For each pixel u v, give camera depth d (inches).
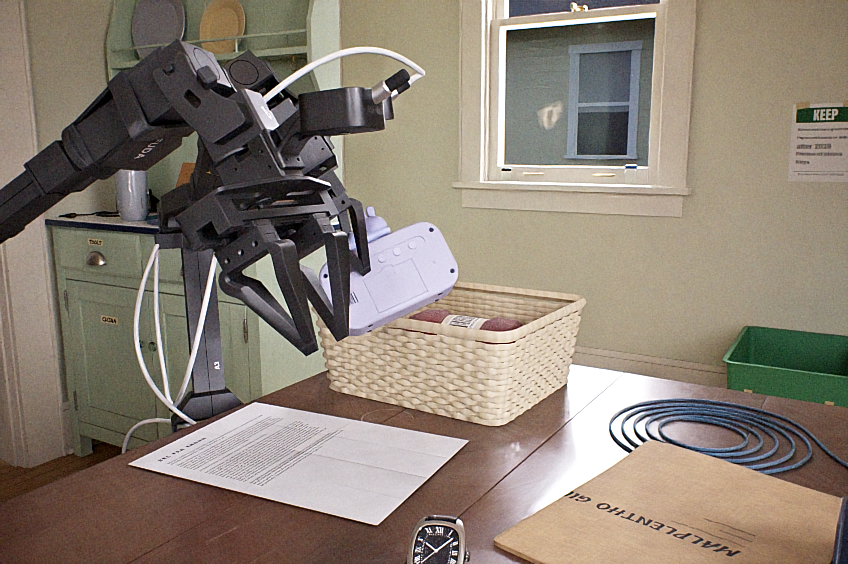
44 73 99.01
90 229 96.00
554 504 27.29
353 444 33.00
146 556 24.32
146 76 20.70
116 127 21.43
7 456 103.52
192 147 105.52
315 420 35.86
